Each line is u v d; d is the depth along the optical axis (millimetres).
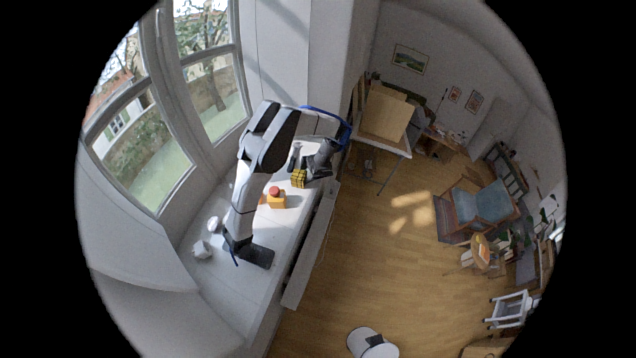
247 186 247
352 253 1203
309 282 1032
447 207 1546
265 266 388
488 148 2369
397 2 930
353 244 1255
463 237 1262
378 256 1188
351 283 1040
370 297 960
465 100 1986
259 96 524
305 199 558
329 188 839
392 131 1013
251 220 313
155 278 101
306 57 379
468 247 1165
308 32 298
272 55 373
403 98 1028
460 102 2113
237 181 261
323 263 1139
